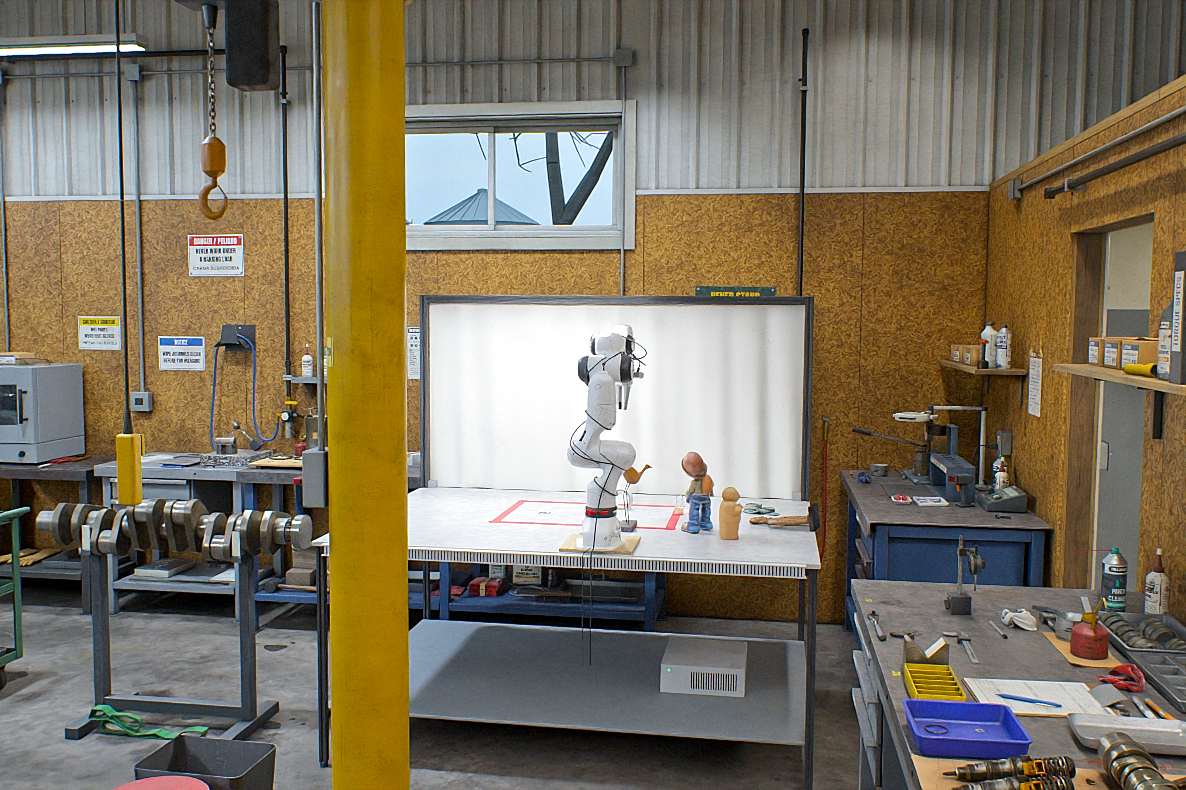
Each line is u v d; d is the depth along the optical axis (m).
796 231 5.950
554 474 5.232
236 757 3.457
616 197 6.207
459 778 4.052
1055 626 2.943
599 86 6.077
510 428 5.268
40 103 6.620
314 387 6.461
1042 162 4.691
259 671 5.233
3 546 6.872
